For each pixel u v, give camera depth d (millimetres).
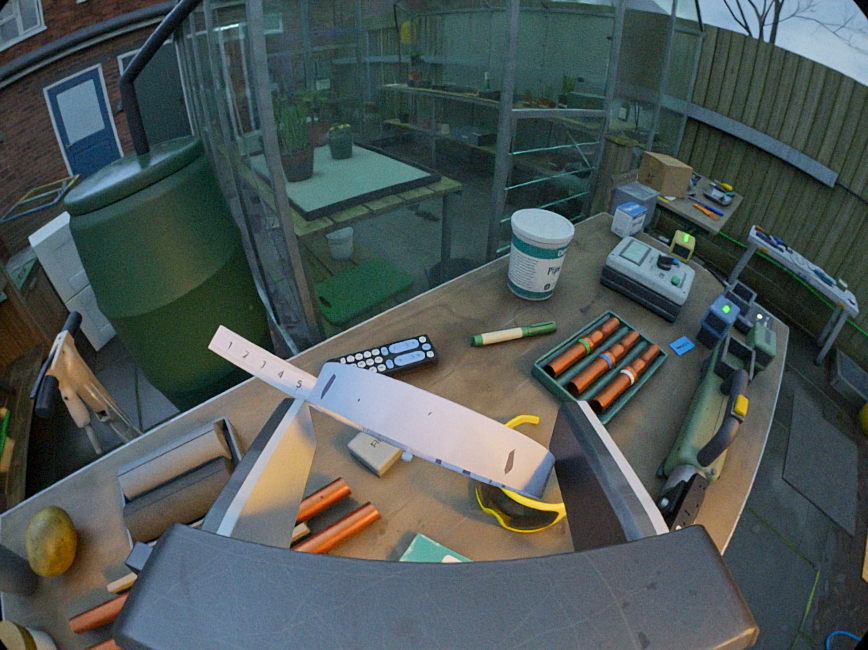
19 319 1081
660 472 354
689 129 1966
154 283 557
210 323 692
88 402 704
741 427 398
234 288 738
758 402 427
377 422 79
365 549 316
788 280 1764
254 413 432
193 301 635
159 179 493
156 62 3405
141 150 502
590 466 79
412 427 78
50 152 2938
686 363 497
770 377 463
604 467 75
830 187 1238
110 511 296
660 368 491
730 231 2056
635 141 998
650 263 588
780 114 1330
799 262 1449
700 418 352
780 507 907
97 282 514
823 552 693
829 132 1087
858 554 602
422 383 477
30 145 2618
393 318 569
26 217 1349
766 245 1573
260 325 877
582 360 489
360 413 82
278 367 155
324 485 367
